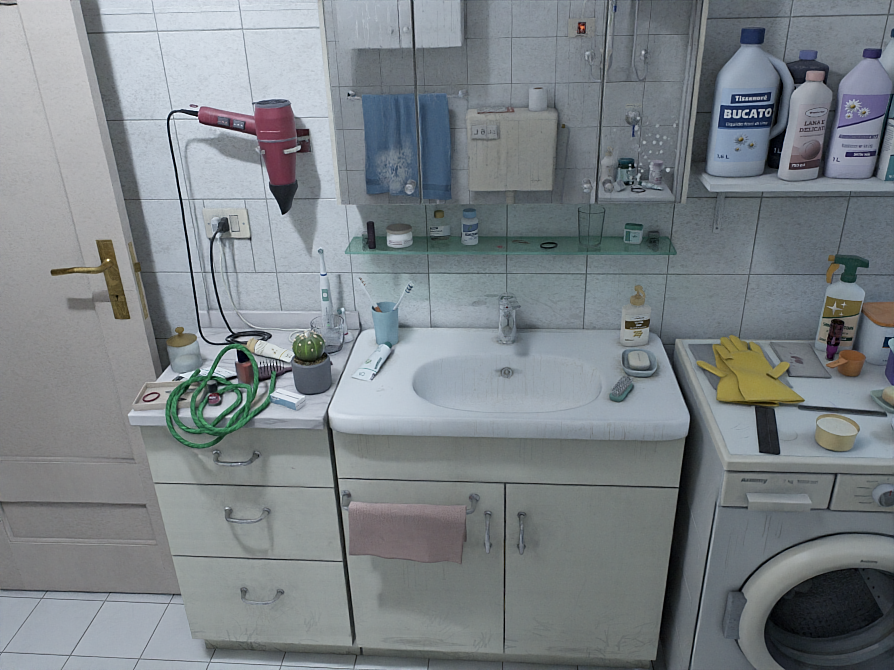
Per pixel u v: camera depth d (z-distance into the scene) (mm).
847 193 1819
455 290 2013
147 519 2244
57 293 1926
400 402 1726
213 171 1919
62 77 1670
